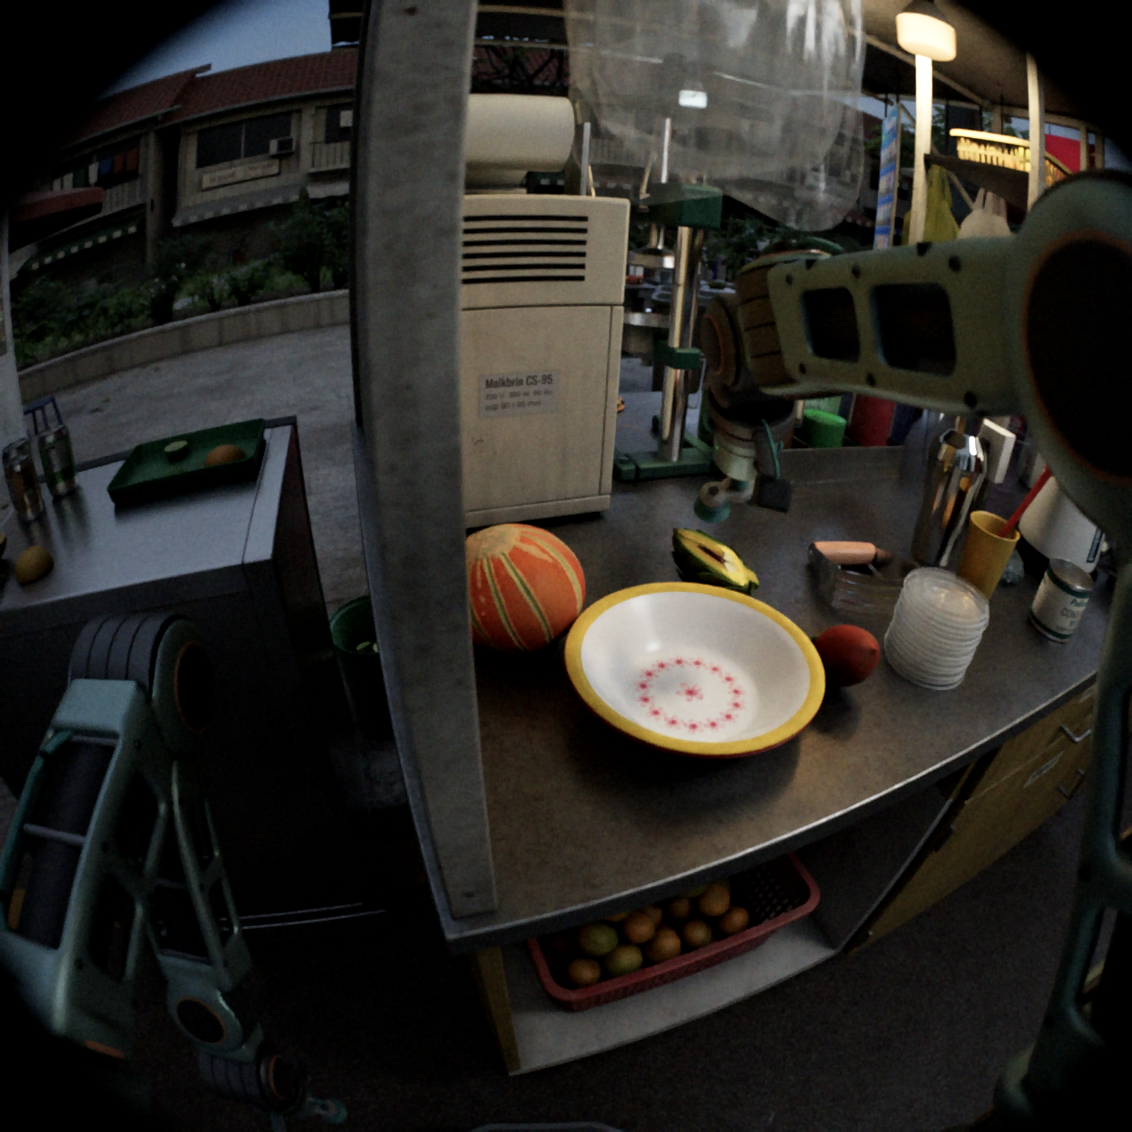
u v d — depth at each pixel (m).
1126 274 0.079
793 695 0.515
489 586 0.527
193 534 0.677
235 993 0.348
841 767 0.493
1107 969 0.123
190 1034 0.316
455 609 0.245
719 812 0.456
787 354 0.305
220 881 0.380
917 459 1.131
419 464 0.208
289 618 0.698
